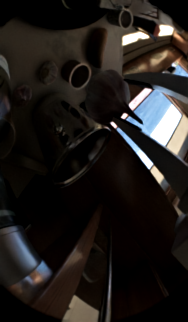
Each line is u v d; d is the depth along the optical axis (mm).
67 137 202
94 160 379
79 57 259
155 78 62
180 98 53
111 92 88
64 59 234
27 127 310
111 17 157
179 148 1402
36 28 109
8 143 190
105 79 86
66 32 165
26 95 202
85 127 211
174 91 51
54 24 124
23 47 127
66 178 335
